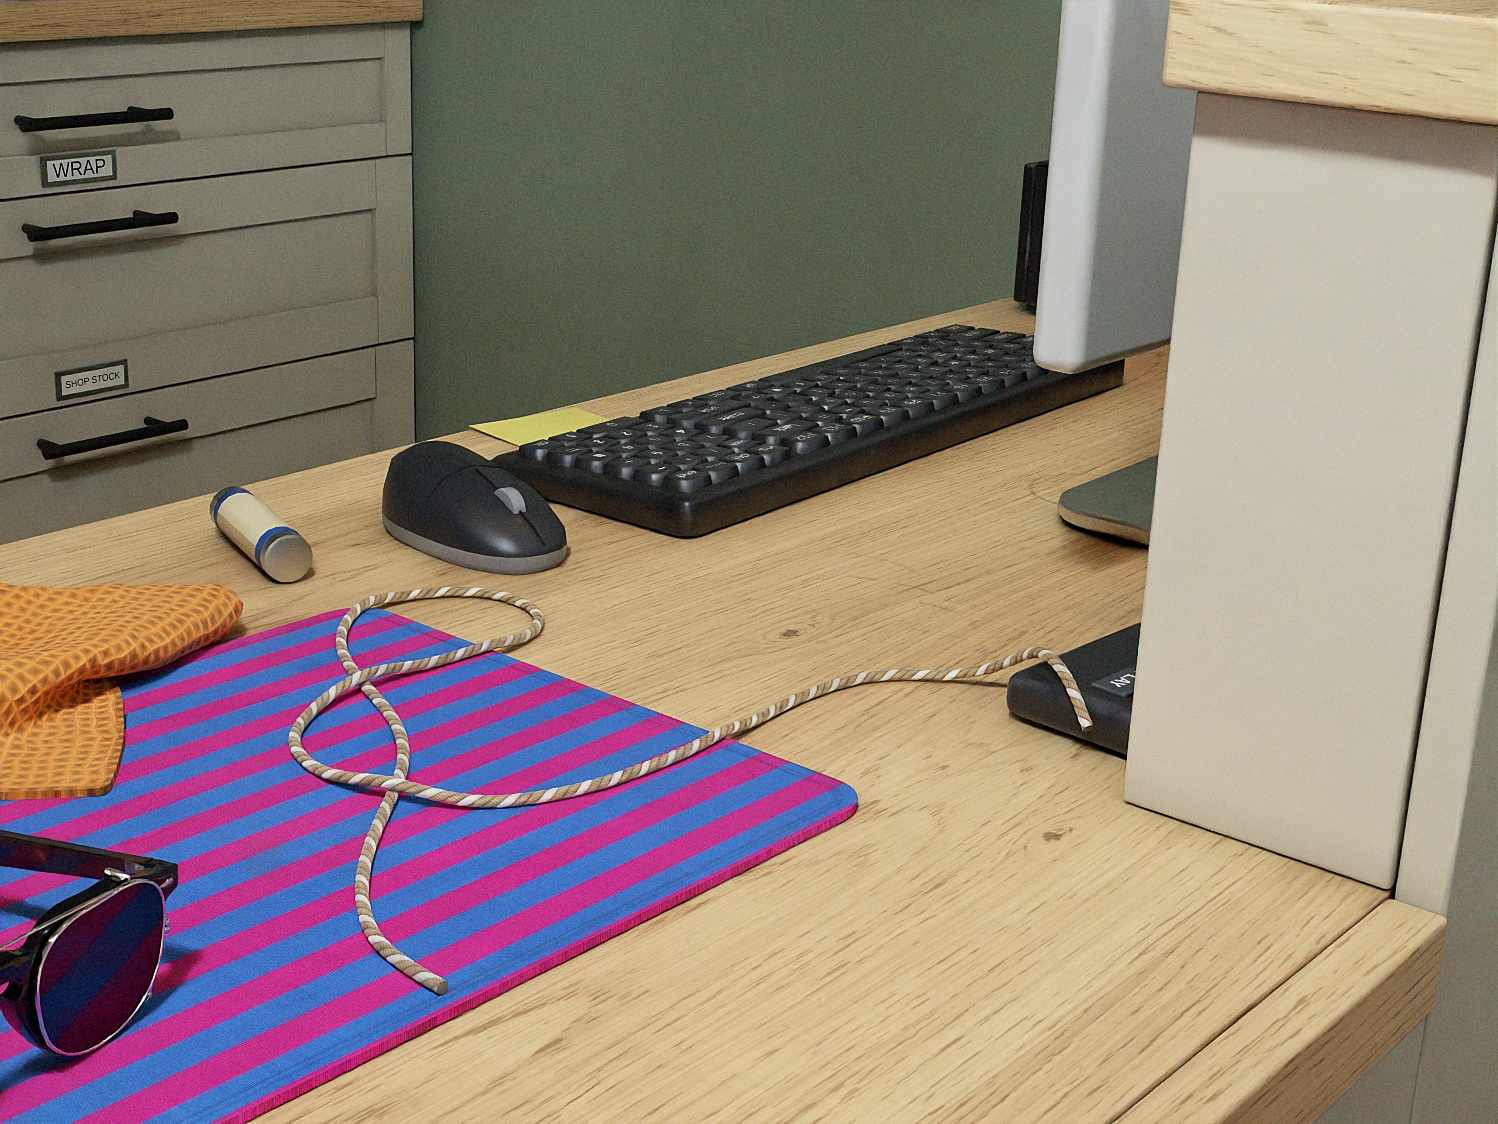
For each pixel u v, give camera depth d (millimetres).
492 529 972
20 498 2189
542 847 708
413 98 2477
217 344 2324
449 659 855
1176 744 747
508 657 867
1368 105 636
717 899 687
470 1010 617
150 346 2258
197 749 771
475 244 2467
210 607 863
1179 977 651
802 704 843
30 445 2174
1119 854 729
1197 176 693
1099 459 1195
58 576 949
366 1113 566
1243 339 696
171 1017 600
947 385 1247
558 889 681
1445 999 720
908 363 1300
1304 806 721
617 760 776
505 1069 589
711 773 769
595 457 1077
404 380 2548
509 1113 569
